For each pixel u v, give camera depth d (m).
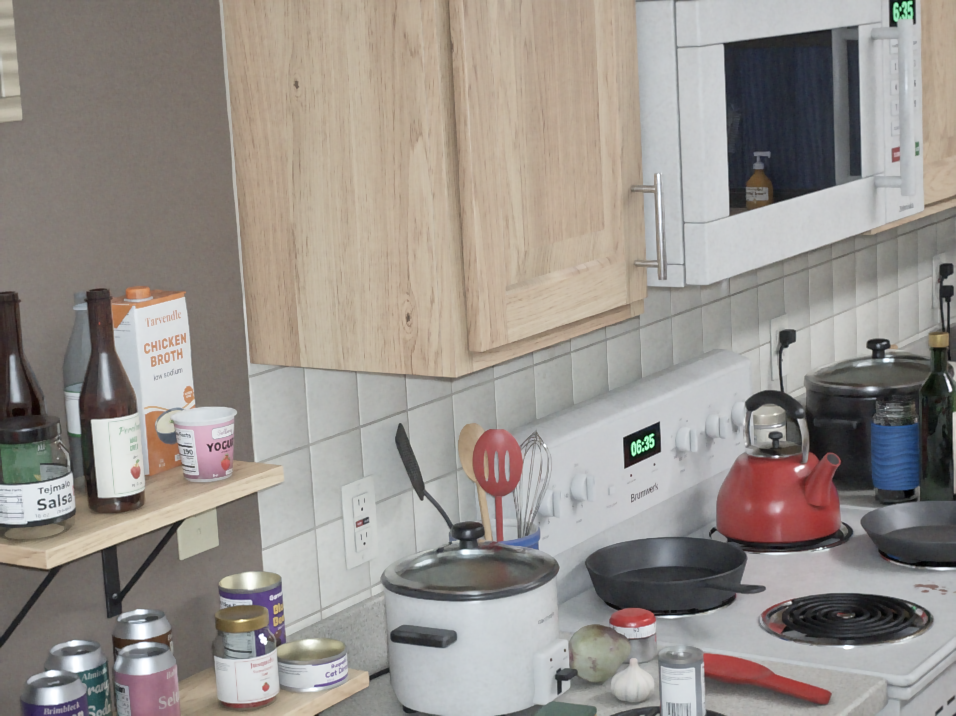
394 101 2.382
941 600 2.978
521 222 2.470
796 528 3.264
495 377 3.044
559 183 2.536
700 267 2.720
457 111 2.369
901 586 3.054
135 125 2.380
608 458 3.155
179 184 2.447
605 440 3.144
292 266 2.505
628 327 3.368
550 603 2.608
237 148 2.518
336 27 2.407
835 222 3.047
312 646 2.501
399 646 2.600
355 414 2.761
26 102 2.236
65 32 2.279
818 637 2.881
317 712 2.408
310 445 2.685
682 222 2.726
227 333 2.534
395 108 2.383
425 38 2.343
